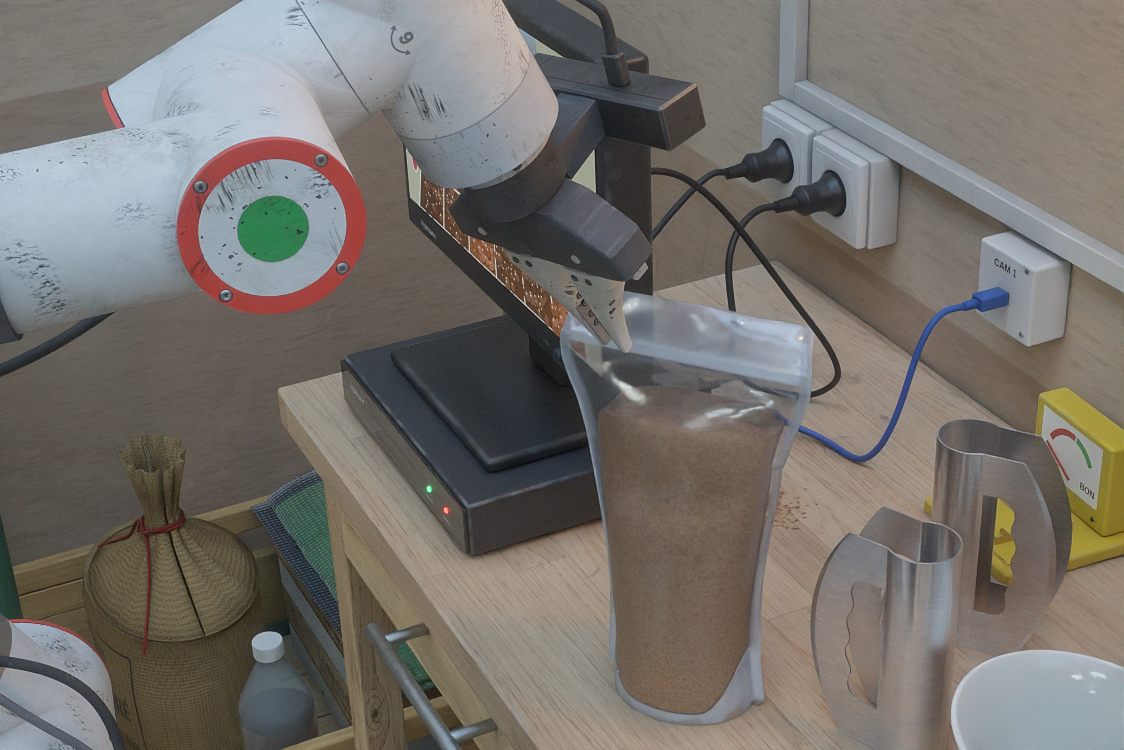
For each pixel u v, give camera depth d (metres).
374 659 1.687
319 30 0.868
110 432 2.322
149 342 2.292
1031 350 1.447
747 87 1.750
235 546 2.155
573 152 0.993
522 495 1.346
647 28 1.908
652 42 1.905
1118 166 1.302
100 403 2.299
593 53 1.171
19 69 2.081
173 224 0.779
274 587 2.408
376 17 0.868
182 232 0.773
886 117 1.550
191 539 2.086
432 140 0.922
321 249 0.794
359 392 1.504
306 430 1.531
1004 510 1.361
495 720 1.244
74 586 2.278
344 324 2.402
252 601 2.077
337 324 2.397
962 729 1.056
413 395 1.472
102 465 2.337
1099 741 1.099
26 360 0.935
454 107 0.905
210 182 0.767
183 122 0.796
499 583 1.328
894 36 1.511
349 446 1.501
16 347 2.220
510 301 1.402
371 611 1.662
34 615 2.271
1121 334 1.344
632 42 1.947
